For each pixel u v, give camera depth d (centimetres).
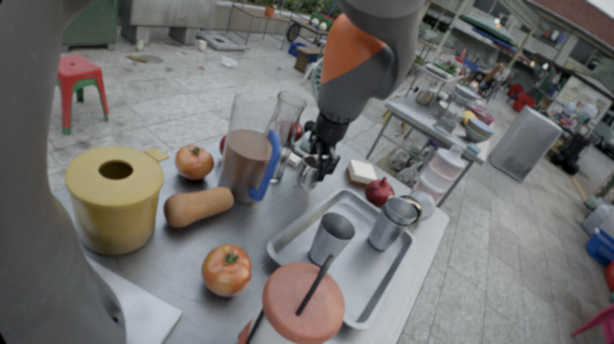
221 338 40.5
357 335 48.6
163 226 51.6
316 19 509.8
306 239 61.7
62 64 154.0
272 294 30.1
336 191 74.2
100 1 232.1
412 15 40.7
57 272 20.0
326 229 59.3
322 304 30.0
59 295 21.0
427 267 68.6
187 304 42.5
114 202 37.8
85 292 26.0
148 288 42.1
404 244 71.0
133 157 45.1
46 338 20.5
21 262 14.6
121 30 300.4
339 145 102.2
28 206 13.5
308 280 31.6
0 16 8.4
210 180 65.3
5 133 10.3
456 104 155.4
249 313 45.1
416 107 182.6
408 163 235.5
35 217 14.6
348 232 57.2
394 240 65.4
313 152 76.6
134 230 42.8
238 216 60.0
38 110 12.3
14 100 10.4
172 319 38.7
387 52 52.7
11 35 9.3
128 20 273.4
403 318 54.6
